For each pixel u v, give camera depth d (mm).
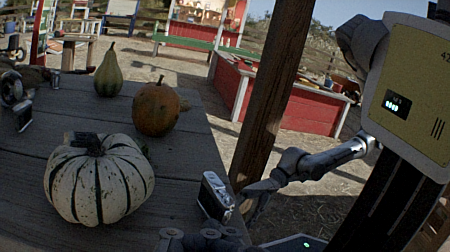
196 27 7301
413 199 471
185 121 487
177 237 150
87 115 408
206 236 159
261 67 805
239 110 2522
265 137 850
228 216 237
